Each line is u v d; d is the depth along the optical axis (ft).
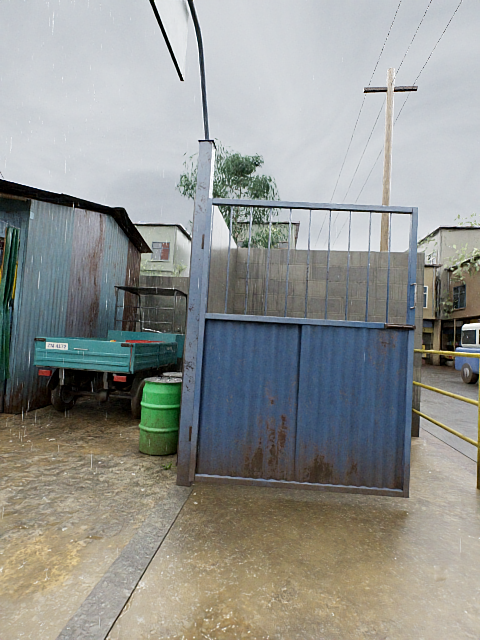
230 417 7.507
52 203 14.437
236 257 14.151
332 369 7.430
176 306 22.241
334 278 13.672
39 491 6.945
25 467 8.060
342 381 7.407
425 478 8.872
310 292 13.758
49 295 14.292
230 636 3.859
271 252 14.054
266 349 7.571
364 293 13.492
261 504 6.956
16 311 12.799
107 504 6.544
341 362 7.394
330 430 7.379
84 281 16.733
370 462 7.293
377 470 7.313
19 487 7.044
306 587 4.691
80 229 16.186
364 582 4.858
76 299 16.172
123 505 6.564
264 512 6.646
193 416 7.414
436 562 5.419
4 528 5.641
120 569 4.799
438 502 7.532
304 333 7.479
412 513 6.975
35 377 13.741
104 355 11.692
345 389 7.419
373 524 6.448
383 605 4.451
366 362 7.411
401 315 13.268
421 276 13.262
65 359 11.862
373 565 5.249
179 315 22.179
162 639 3.770
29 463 8.271
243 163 37.647
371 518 6.663
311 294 13.748
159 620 4.015
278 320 7.463
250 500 7.100
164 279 22.454
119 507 6.482
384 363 7.373
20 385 12.972
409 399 7.271
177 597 4.380
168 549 5.343
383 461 7.297
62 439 10.213
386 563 5.318
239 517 6.406
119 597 4.295
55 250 14.526
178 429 9.562
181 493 7.195
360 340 7.434
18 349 12.783
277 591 4.586
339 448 7.345
